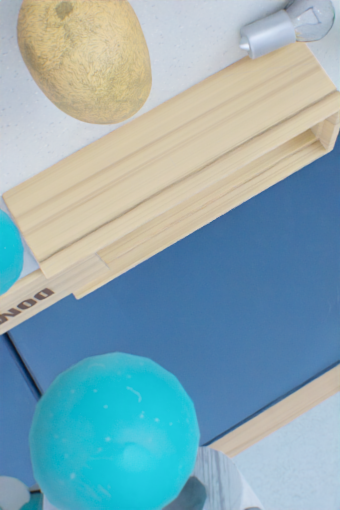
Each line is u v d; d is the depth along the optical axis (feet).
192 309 2.885
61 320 2.930
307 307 2.839
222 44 1.111
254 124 1.162
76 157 1.153
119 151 1.155
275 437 2.953
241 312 2.864
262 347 2.841
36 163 1.119
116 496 0.260
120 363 0.281
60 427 0.264
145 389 0.274
